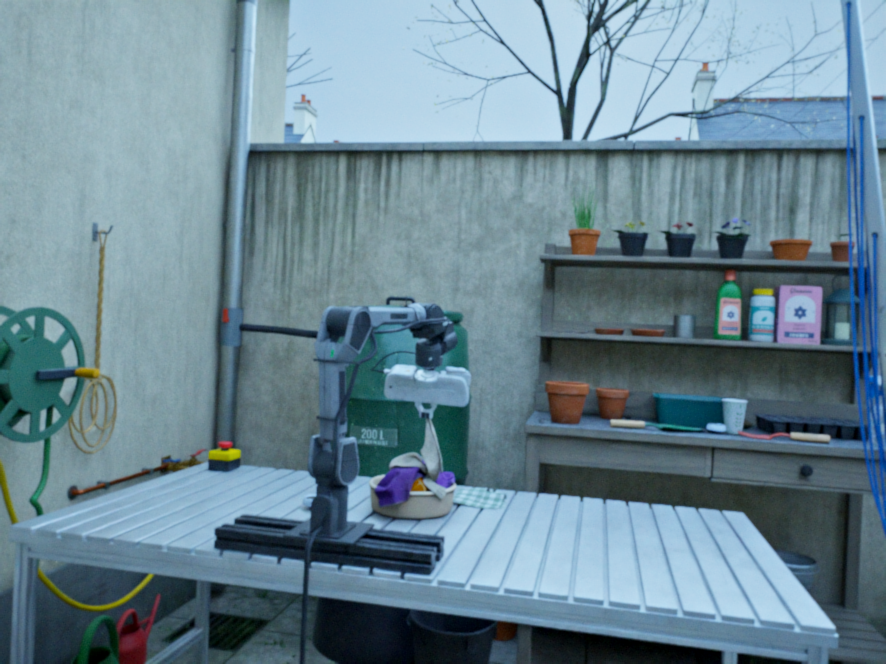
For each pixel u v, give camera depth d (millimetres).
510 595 1263
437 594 1291
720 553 1566
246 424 3147
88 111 2231
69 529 1478
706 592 1285
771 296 2572
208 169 2932
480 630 2344
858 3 1096
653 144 2777
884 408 1078
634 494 2811
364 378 2431
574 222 2867
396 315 1523
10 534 1485
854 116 1090
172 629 2663
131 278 2477
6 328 1708
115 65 2344
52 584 2079
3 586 1990
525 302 2904
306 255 3097
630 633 1228
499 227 2928
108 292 2363
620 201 2831
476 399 2941
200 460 2977
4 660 2000
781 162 2712
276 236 3126
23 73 1974
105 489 2341
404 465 1706
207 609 2206
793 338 2541
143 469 2580
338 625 2479
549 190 2888
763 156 2725
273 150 3101
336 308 1423
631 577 1346
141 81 2480
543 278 2827
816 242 2685
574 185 2868
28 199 2013
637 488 2809
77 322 2227
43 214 2070
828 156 2679
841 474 2212
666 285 2793
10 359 1732
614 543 1562
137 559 1433
